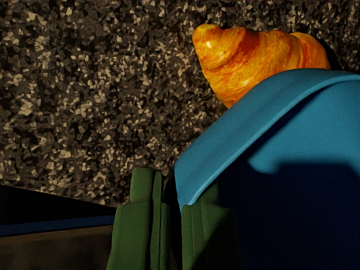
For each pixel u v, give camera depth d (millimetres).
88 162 240
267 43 254
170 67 251
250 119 155
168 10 240
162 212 144
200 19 253
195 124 273
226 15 262
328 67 267
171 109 260
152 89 249
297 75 163
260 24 278
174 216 155
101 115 236
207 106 274
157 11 237
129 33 232
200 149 165
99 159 244
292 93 151
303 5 293
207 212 143
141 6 231
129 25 230
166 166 270
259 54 248
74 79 223
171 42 247
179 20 245
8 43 202
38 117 219
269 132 199
